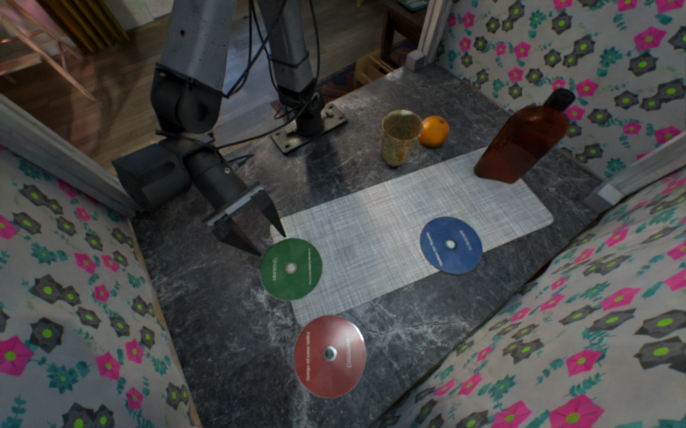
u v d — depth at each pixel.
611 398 0.153
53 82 1.899
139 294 0.445
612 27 0.444
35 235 0.322
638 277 0.247
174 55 0.308
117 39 2.055
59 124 1.701
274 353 0.434
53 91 1.853
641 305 0.209
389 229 0.531
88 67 1.972
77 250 0.372
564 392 0.184
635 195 0.494
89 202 0.465
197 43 0.296
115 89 1.849
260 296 0.476
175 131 0.377
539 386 0.208
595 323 0.225
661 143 0.468
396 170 0.599
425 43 0.729
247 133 1.631
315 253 0.508
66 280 0.327
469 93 0.711
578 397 0.172
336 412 0.396
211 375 0.421
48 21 1.916
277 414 0.396
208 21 0.292
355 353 0.429
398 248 0.512
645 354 0.159
